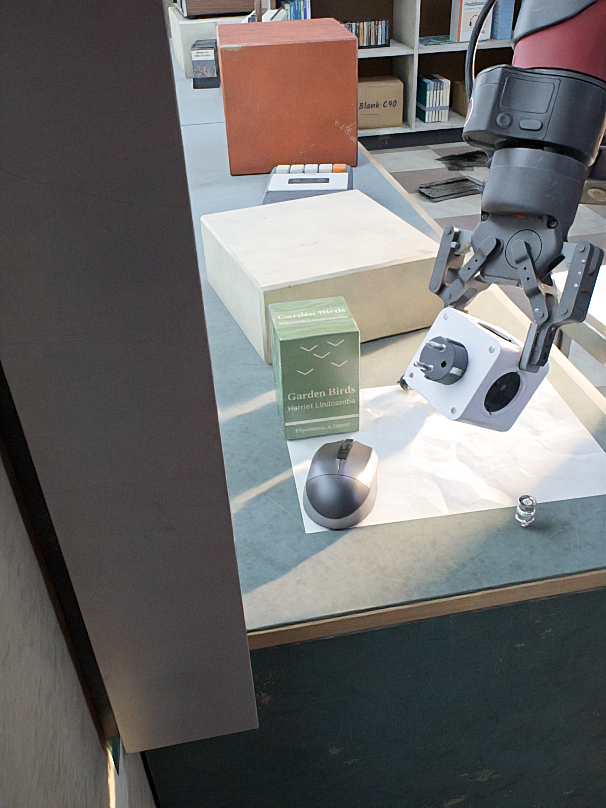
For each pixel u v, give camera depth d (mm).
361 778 682
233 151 1434
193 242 284
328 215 973
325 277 817
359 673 591
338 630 556
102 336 299
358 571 583
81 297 288
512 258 585
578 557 586
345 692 602
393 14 3516
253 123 1409
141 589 382
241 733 607
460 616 575
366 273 833
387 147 3554
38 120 250
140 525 358
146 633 401
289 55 1349
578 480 663
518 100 550
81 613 384
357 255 858
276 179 1239
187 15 2297
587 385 797
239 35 1420
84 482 337
